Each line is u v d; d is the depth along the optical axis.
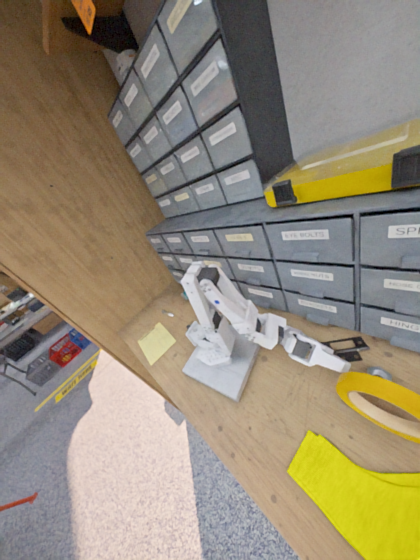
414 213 0.209
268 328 0.343
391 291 0.281
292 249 0.347
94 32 0.503
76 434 1.541
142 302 0.884
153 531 0.919
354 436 0.274
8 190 0.559
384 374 0.302
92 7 0.360
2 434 1.922
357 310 0.348
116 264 0.786
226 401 0.387
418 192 0.218
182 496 0.972
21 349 3.433
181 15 0.318
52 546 1.043
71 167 0.648
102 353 2.273
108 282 0.774
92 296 0.742
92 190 0.697
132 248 0.821
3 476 1.529
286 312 0.494
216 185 0.650
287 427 0.314
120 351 0.845
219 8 0.290
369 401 0.296
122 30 0.544
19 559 1.061
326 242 0.296
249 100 0.360
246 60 0.341
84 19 0.387
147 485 1.072
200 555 0.803
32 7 0.544
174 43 0.372
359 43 0.325
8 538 1.166
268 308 0.509
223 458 0.318
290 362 0.392
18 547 1.107
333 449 0.270
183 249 0.632
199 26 0.402
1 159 0.542
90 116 0.665
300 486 0.258
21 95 0.552
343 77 0.360
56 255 0.652
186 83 0.400
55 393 2.067
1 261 0.568
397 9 0.285
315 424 0.302
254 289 0.514
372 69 0.333
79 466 1.325
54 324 3.655
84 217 0.691
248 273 0.483
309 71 0.383
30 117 0.569
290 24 0.359
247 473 0.292
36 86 0.569
